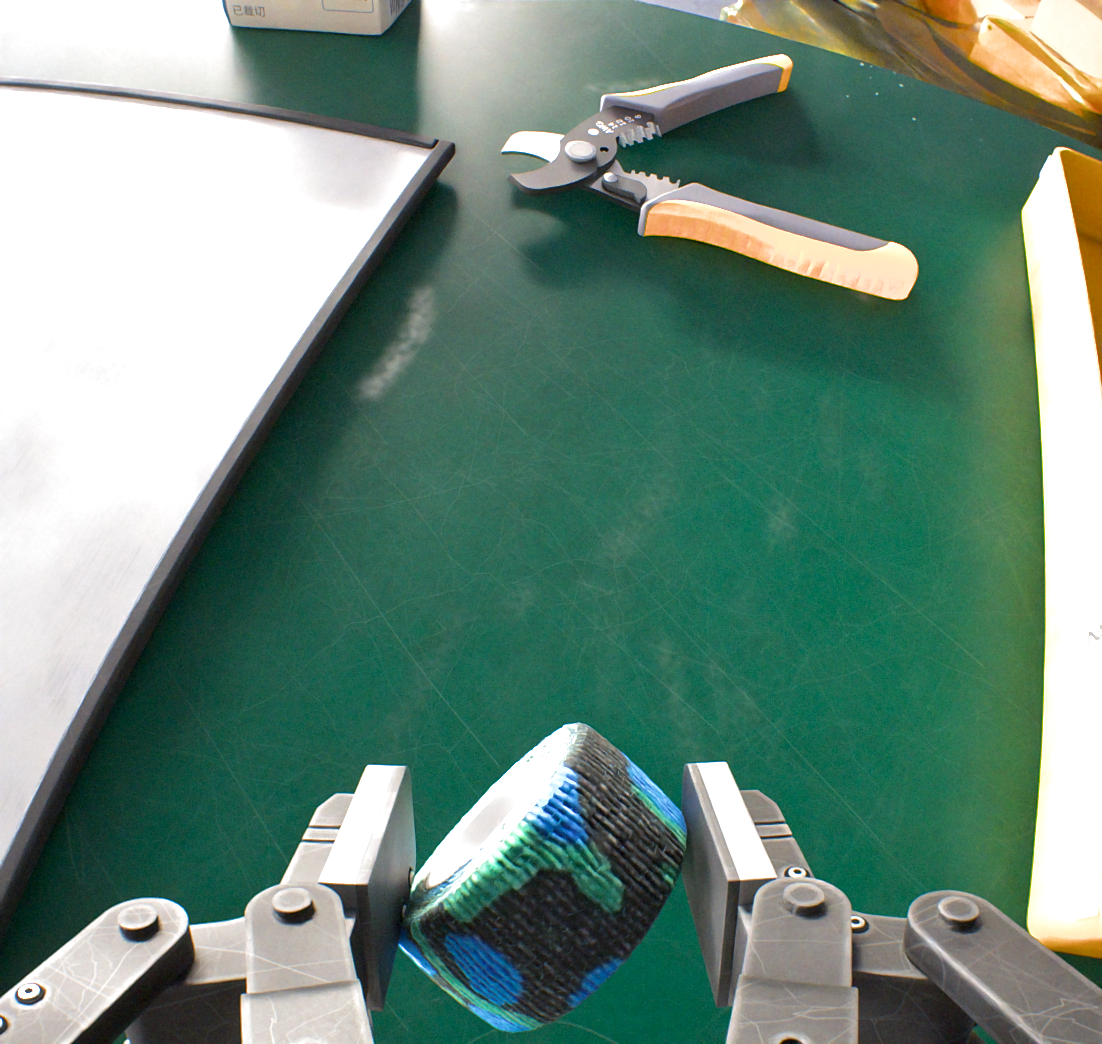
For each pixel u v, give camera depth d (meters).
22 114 0.371
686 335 0.323
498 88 0.407
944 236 0.372
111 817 0.214
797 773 0.237
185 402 0.279
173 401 0.279
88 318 0.297
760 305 0.335
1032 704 0.252
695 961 0.208
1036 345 0.332
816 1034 0.068
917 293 0.348
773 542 0.277
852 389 0.315
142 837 0.213
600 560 0.270
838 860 0.224
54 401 0.275
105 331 0.294
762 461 0.294
